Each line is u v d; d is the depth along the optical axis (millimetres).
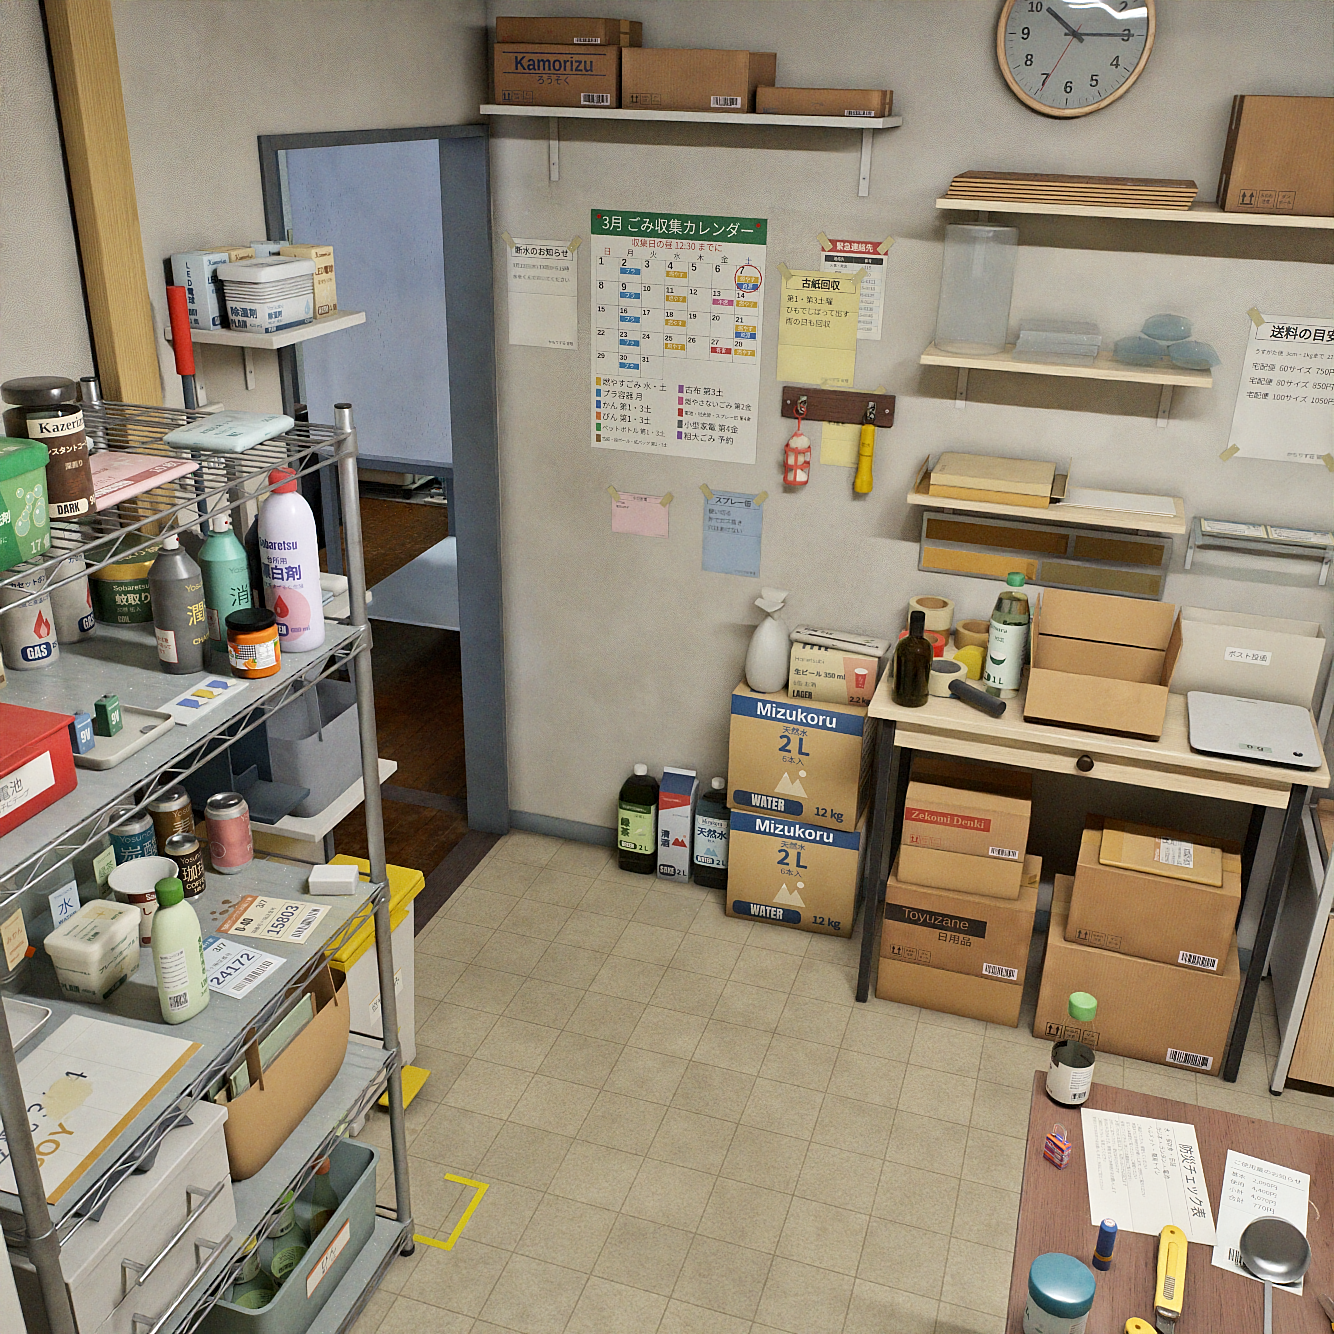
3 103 1756
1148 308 2797
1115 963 2906
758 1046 2991
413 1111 2778
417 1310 2333
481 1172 2629
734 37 2847
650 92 2731
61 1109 1639
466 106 2961
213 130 2163
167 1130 1654
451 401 3324
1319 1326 1520
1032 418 2955
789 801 3270
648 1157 2676
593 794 3702
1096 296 2820
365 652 1959
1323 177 2400
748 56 2640
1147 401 2867
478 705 3647
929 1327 2327
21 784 1401
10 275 1809
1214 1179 1722
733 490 3236
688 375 3160
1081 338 2860
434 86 2815
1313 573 2895
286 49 2315
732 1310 2349
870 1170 2659
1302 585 2912
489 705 3636
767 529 3247
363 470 6690
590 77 2757
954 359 2744
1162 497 2885
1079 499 2856
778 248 2986
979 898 2984
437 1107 2791
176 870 1951
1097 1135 1787
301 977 2208
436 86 2823
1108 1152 1759
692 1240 2488
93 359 1981
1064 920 3018
